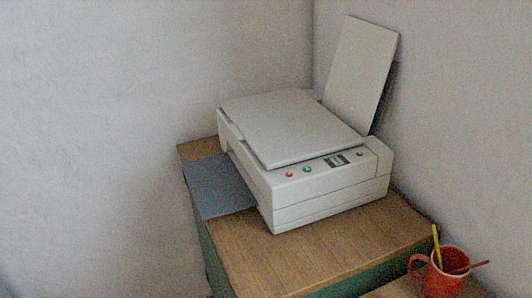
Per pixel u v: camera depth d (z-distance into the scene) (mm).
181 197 1238
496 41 556
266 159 759
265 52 1110
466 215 714
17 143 920
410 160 852
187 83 1056
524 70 519
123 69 958
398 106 848
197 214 1060
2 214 988
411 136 829
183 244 1342
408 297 680
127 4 882
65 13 826
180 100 1072
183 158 1048
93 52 902
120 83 973
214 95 1110
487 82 596
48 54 854
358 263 704
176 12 945
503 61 553
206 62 1049
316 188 754
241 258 726
